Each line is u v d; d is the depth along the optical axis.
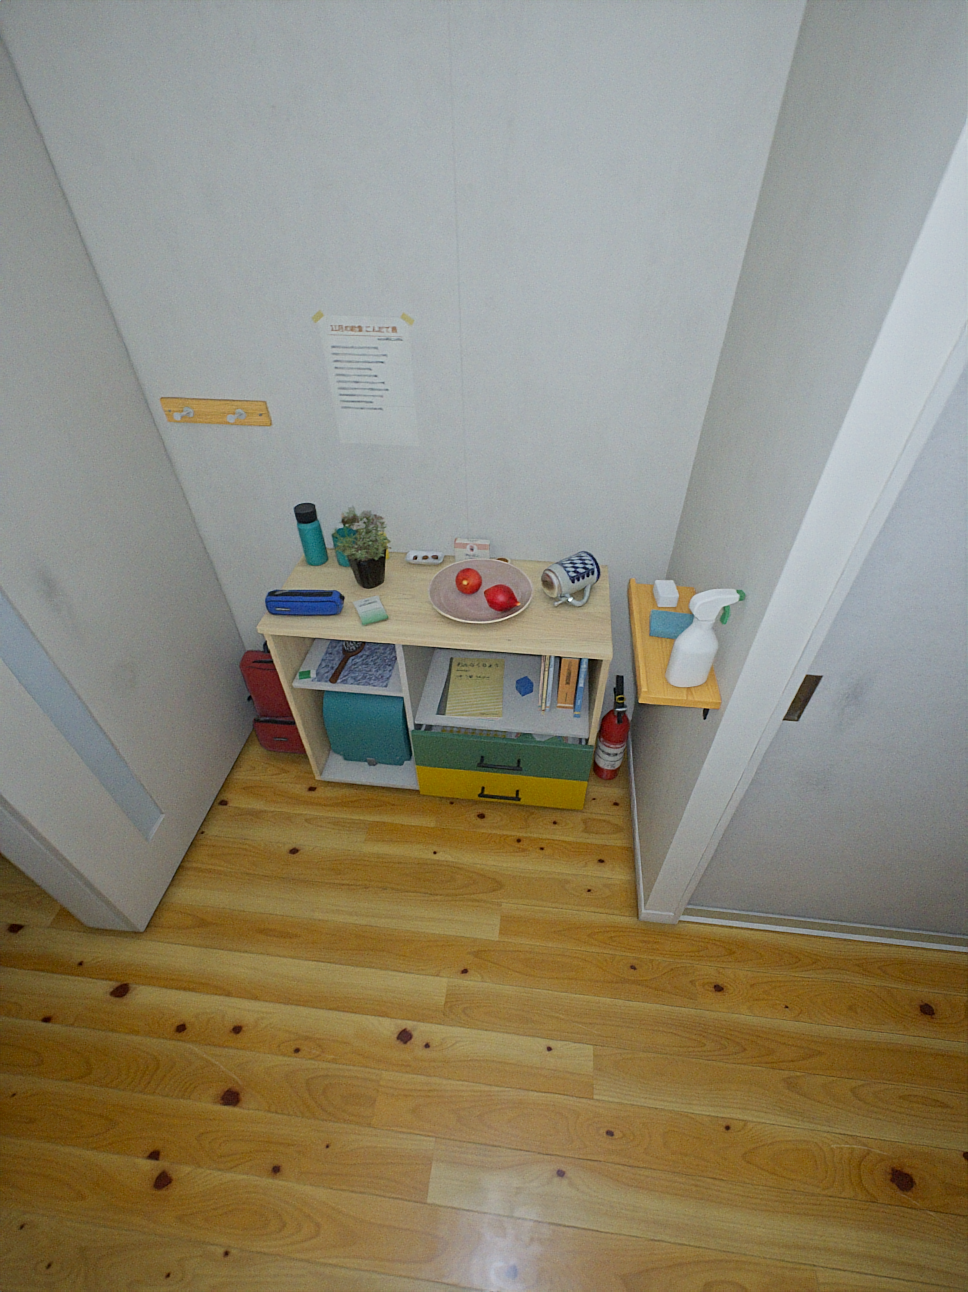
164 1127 1.320
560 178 1.098
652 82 0.998
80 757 1.357
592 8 0.948
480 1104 1.349
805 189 0.863
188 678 1.751
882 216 0.642
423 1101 1.354
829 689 1.056
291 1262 1.163
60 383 1.227
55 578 1.251
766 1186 1.245
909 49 0.613
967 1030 1.456
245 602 1.930
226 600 1.934
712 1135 1.307
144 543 1.517
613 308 1.233
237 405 1.456
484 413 1.415
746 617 0.979
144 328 1.371
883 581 0.893
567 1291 1.134
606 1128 1.316
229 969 1.565
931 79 0.570
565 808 1.927
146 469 1.504
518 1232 1.194
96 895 1.478
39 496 1.197
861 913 1.602
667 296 1.207
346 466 1.553
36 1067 1.404
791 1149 1.289
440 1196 1.234
